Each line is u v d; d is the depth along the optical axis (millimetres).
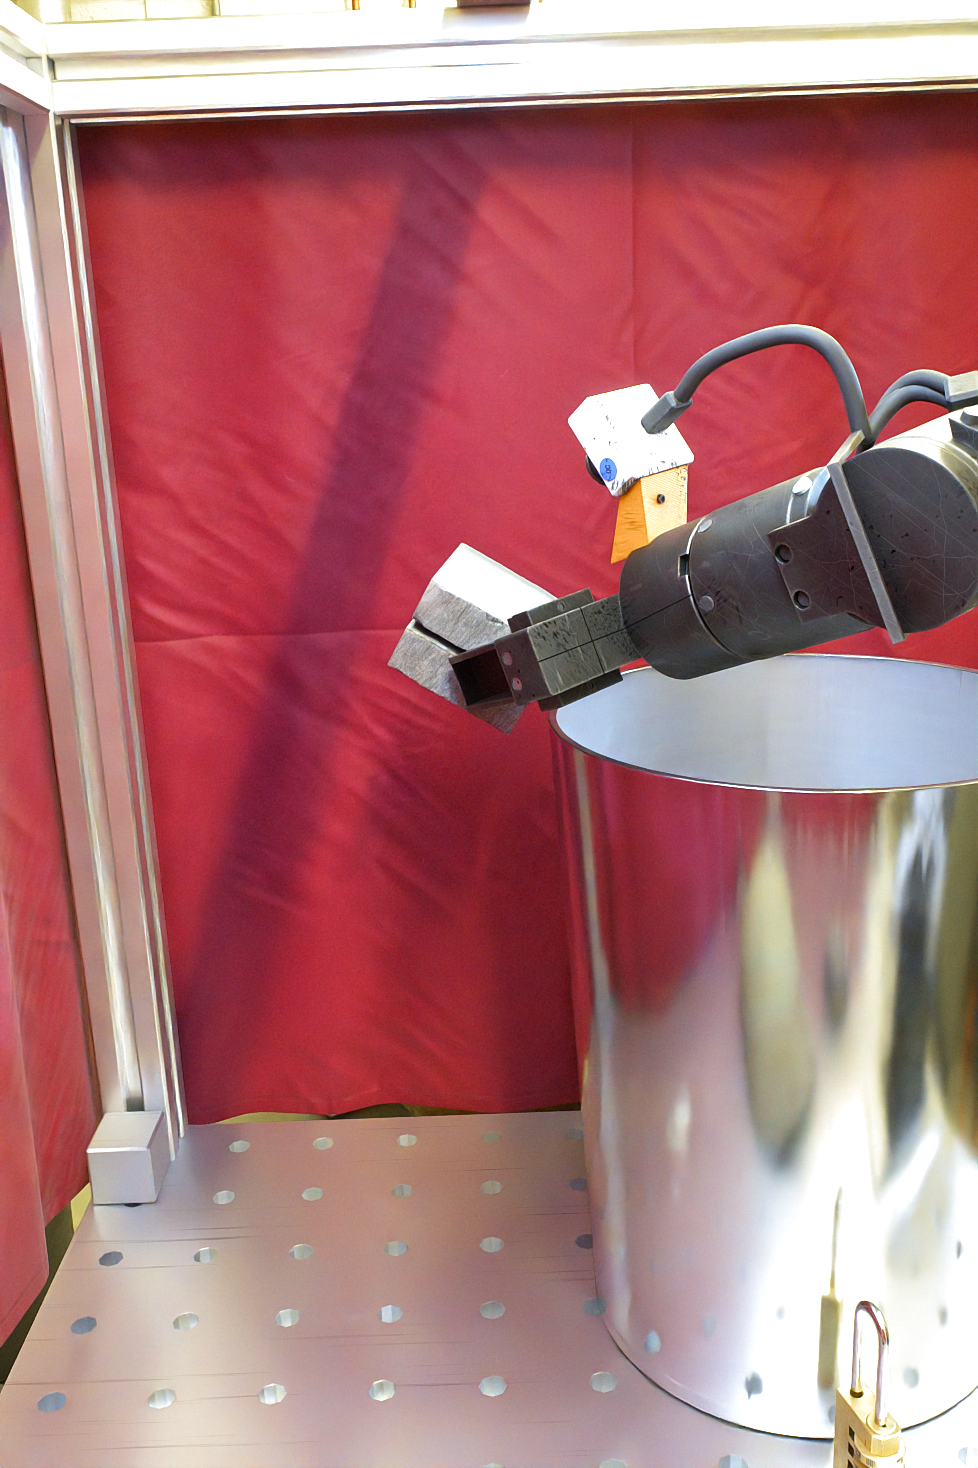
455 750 782
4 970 660
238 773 790
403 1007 835
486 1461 578
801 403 733
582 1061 616
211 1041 828
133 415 726
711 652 491
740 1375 581
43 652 717
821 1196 541
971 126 694
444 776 788
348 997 829
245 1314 672
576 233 709
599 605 502
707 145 700
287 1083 844
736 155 700
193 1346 652
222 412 734
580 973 594
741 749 714
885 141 700
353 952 822
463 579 581
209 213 707
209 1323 667
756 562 454
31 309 678
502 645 491
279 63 648
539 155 698
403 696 777
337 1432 596
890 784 697
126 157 694
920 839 491
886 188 706
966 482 383
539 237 708
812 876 497
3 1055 659
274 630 765
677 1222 574
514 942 812
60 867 752
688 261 717
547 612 501
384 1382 626
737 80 643
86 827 744
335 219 707
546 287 715
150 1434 599
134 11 2898
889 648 769
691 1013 536
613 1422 596
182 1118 824
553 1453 580
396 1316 675
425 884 808
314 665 769
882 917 500
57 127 652
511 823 792
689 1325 588
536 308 718
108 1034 778
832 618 448
